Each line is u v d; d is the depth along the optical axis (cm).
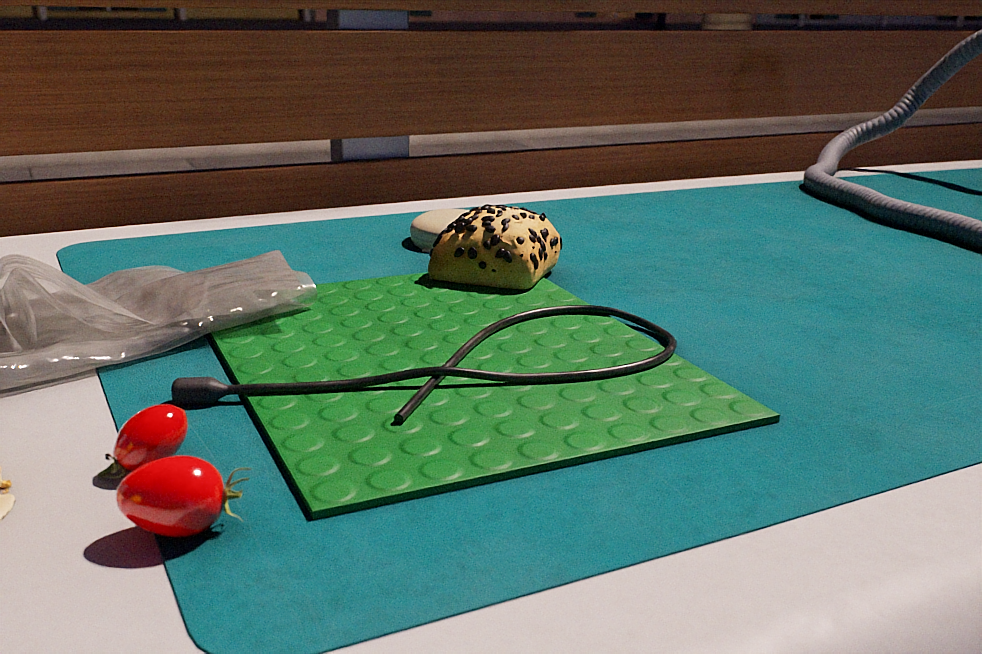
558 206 96.6
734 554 38.9
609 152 117.9
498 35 106.3
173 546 38.1
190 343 58.7
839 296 71.2
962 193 108.3
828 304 69.3
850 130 120.0
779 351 60.2
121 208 93.7
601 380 54.0
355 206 94.7
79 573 36.5
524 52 108.4
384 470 43.6
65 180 90.8
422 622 34.1
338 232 84.6
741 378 55.9
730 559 38.6
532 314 63.2
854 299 70.6
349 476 43.0
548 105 111.9
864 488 44.1
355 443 46.0
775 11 122.8
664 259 79.3
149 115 92.3
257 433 47.6
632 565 37.9
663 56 117.1
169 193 95.4
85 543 38.4
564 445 46.4
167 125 93.3
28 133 88.0
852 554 39.1
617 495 42.9
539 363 56.1
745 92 124.7
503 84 108.4
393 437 46.7
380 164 104.7
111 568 36.8
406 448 45.6
